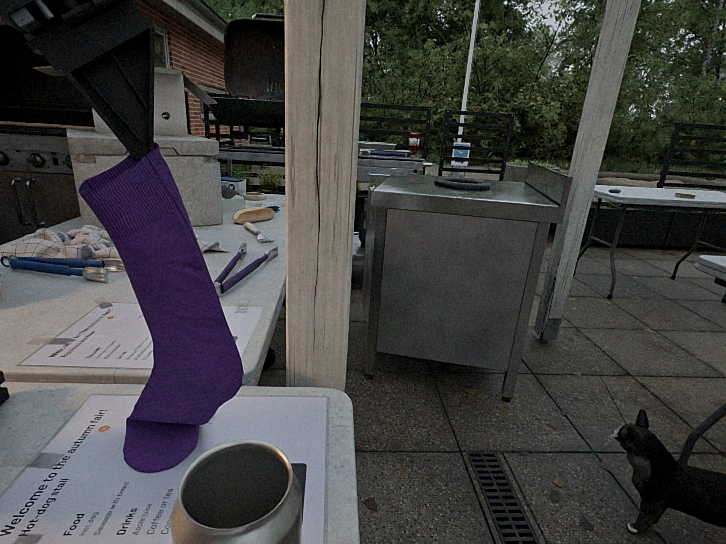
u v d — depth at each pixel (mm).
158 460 424
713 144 15228
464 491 1305
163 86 1425
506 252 1541
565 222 2022
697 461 1486
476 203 1503
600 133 1865
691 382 1975
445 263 1601
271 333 754
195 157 1262
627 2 1690
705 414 1747
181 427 471
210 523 250
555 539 1167
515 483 1346
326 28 484
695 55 20313
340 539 358
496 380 1899
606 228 4242
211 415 435
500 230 1520
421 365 1983
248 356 625
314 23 482
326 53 493
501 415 1666
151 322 370
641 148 15185
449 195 1542
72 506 372
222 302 801
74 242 967
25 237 1029
